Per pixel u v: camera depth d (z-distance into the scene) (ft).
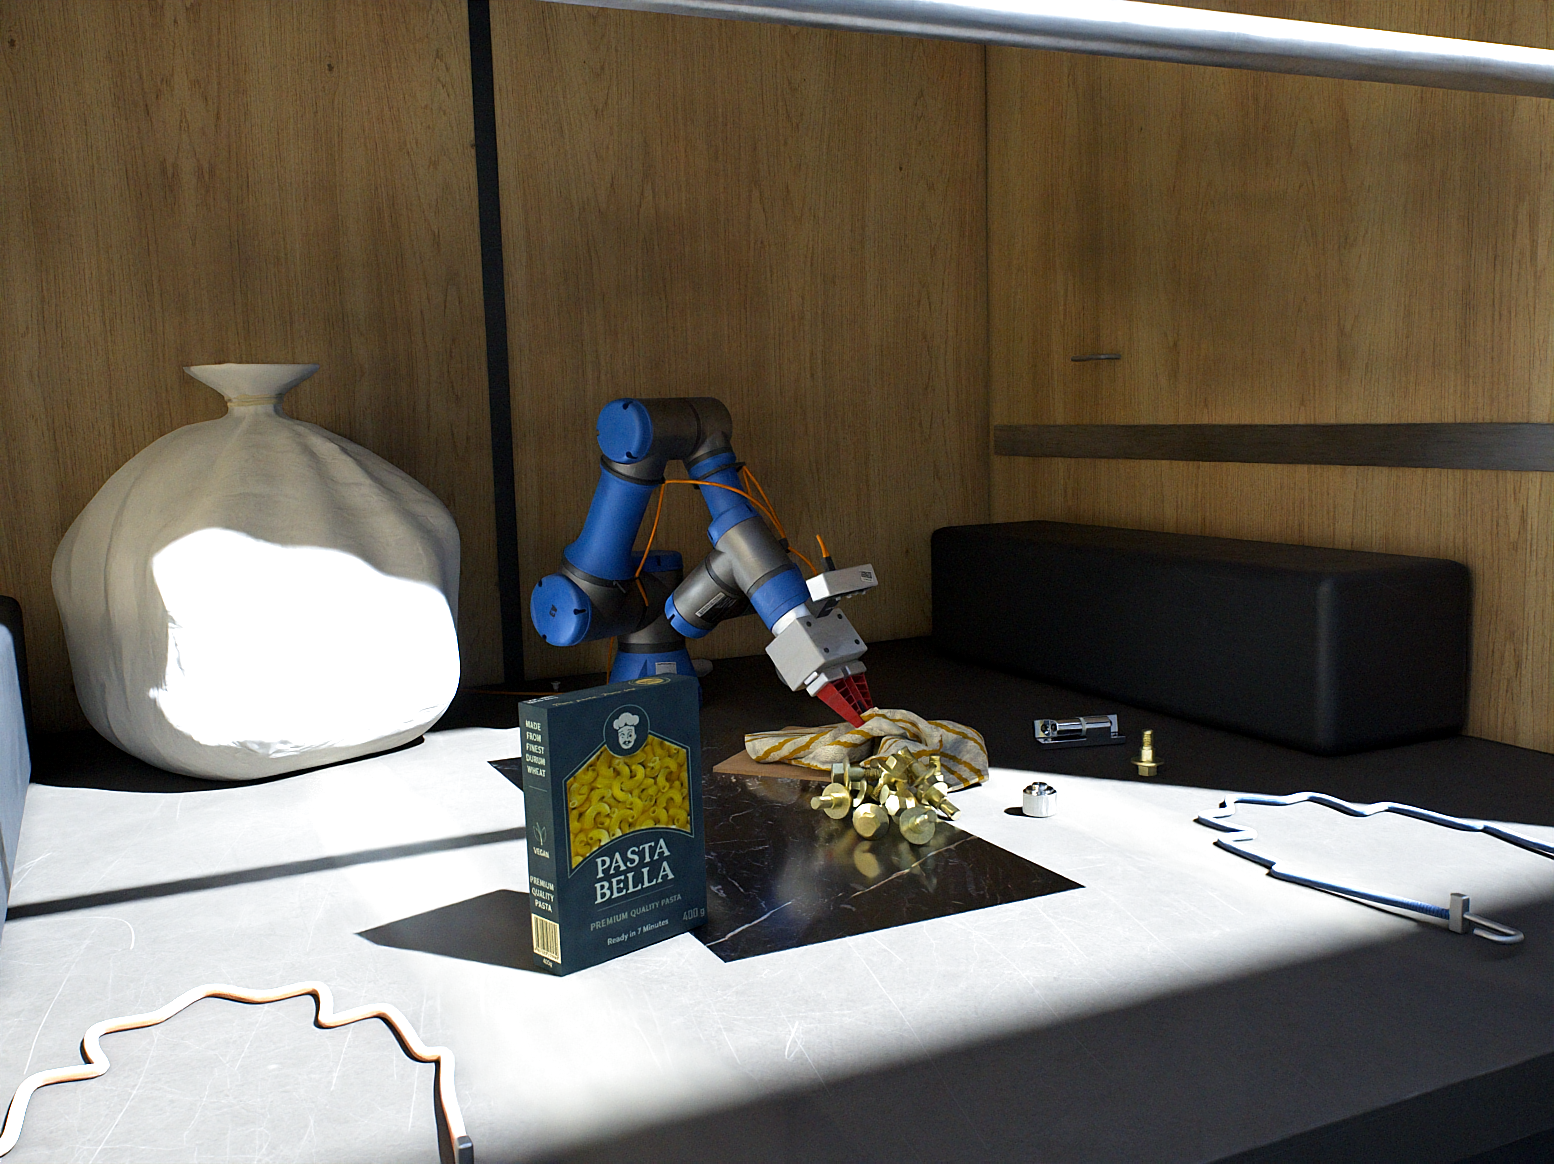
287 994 3.161
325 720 5.060
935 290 7.659
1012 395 7.668
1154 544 6.022
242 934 3.577
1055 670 6.313
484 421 6.675
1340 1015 2.932
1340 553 5.486
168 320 6.049
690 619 5.285
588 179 6.773
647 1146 2.487
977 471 7.893
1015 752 5.196
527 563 6.834
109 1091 2.756
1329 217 5.645
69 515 5.961
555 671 6.949
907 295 7.588
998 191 7.636
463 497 6.668
